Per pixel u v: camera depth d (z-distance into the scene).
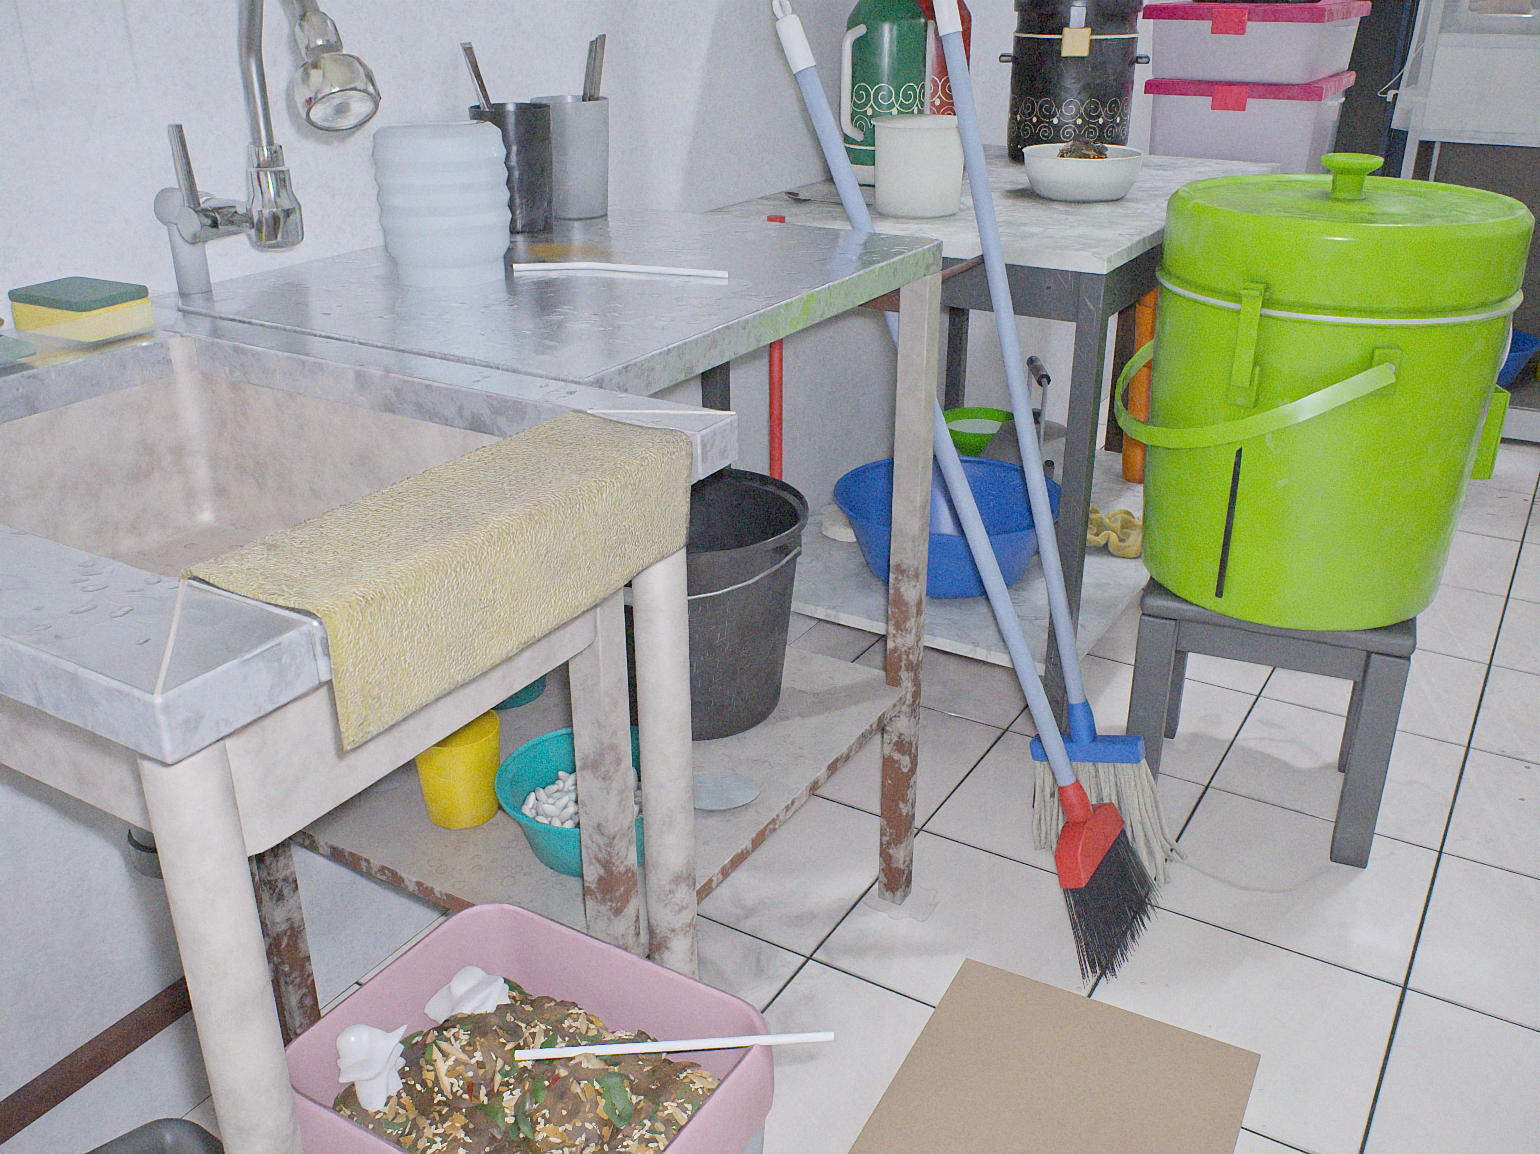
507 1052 0.864
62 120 1.059
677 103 1.730
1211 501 1.611
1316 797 1.894
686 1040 0.852
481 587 0.669
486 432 0.909
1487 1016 1.503
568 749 1.328
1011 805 1.878
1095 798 1.724
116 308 1.008
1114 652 2.290
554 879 1.239
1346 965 1.580
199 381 1.047
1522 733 2.049
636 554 0.781
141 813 0.710
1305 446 1.520
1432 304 1.438
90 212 1.094
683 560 0.885
